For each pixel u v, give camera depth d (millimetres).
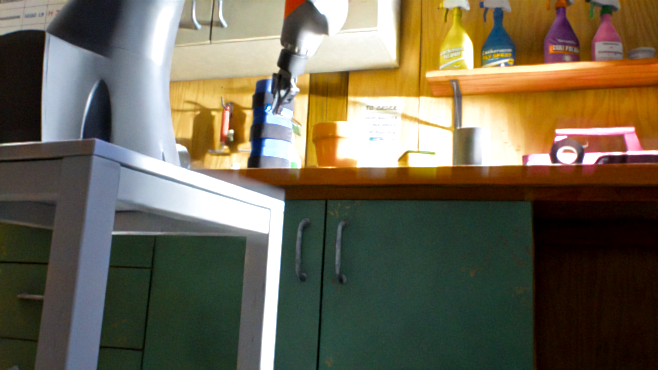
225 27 1932
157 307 1500
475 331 1270
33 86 677
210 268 1478
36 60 683
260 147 1745
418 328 1306
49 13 2577
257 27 1897
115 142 712
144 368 1480
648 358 1692
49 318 536
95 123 724
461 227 1319
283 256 1428
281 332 1394
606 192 1264
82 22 749
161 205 642
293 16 1522
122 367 1498
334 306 1369
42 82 673
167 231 925
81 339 535
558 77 1785
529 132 1904
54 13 2570
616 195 1258
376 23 1780
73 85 711
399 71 2071
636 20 1872
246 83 2239
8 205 860
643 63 1661
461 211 1325
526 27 1970
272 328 855
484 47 1902
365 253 1371
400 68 2072
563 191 1290
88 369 541
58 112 686
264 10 1901
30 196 587
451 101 1997
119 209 958
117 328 1522
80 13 751
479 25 2018
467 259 1302
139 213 952
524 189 1314
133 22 767
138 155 608
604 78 1774
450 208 1334
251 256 858
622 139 1820
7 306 1634
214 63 2122
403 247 1348
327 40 1879
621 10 1891
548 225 1797
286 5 1536
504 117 1936
